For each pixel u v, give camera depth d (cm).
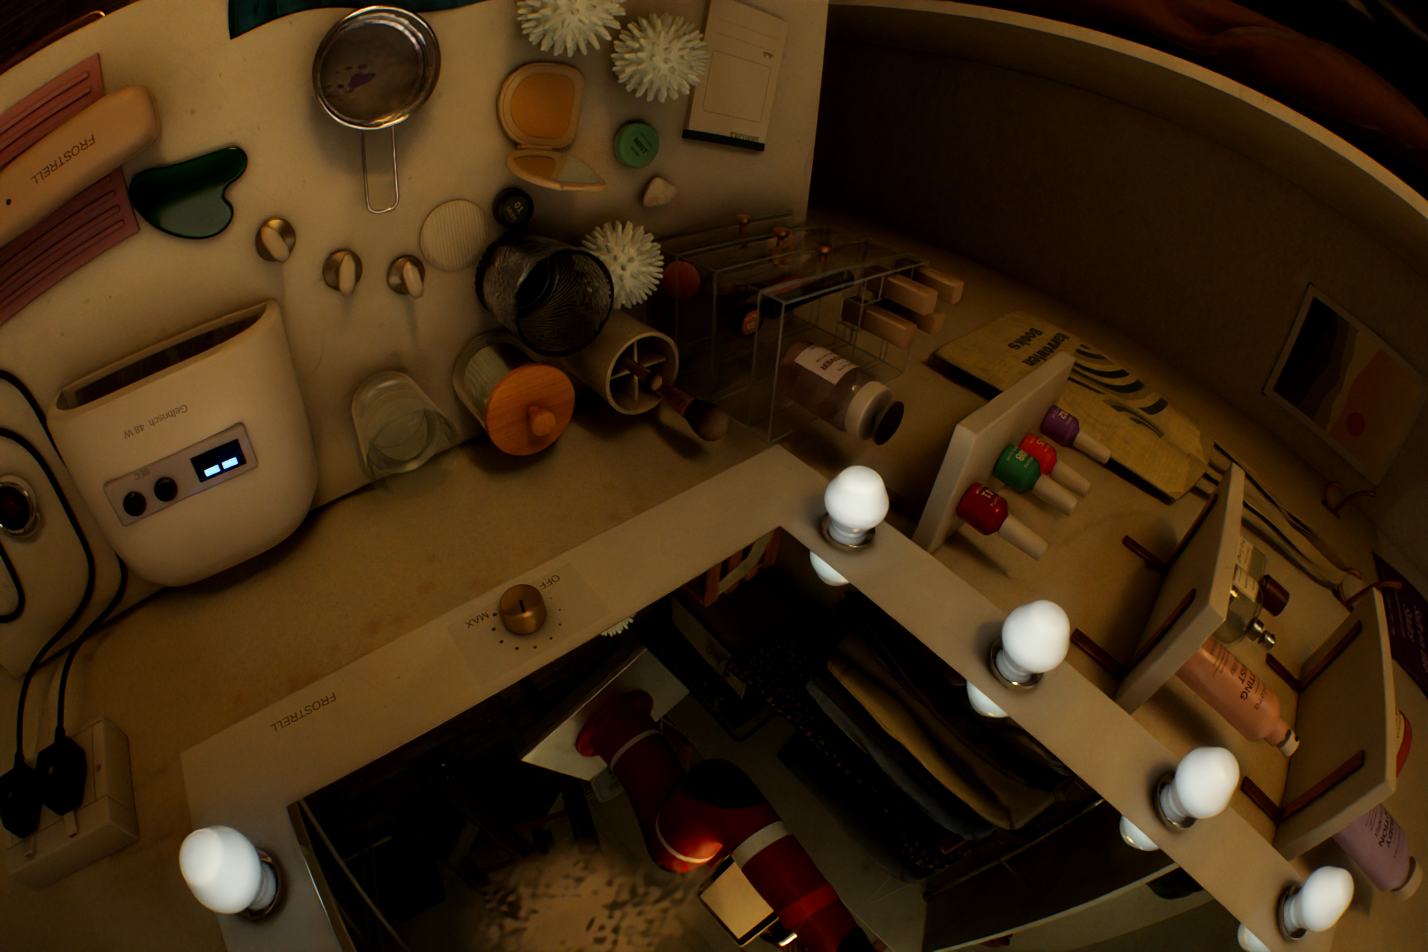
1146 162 69.2
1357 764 16.5
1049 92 77.1
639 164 43.8
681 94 42.9
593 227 46.5
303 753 24.9
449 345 44.3
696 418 46.7
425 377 44.5
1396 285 34.9
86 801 19.2
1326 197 37.7
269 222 28.3
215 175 23.7
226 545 31.3
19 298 16.6
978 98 89.8
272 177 27.0
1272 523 44.0
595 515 46.1
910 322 45.9
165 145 20.2
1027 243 98.8
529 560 42.3
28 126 11.1
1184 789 20.7
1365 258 39.1
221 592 37.4
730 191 53.3
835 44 107.3
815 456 53.0
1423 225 14.7
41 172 12.2
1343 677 24.1
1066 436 47.2
